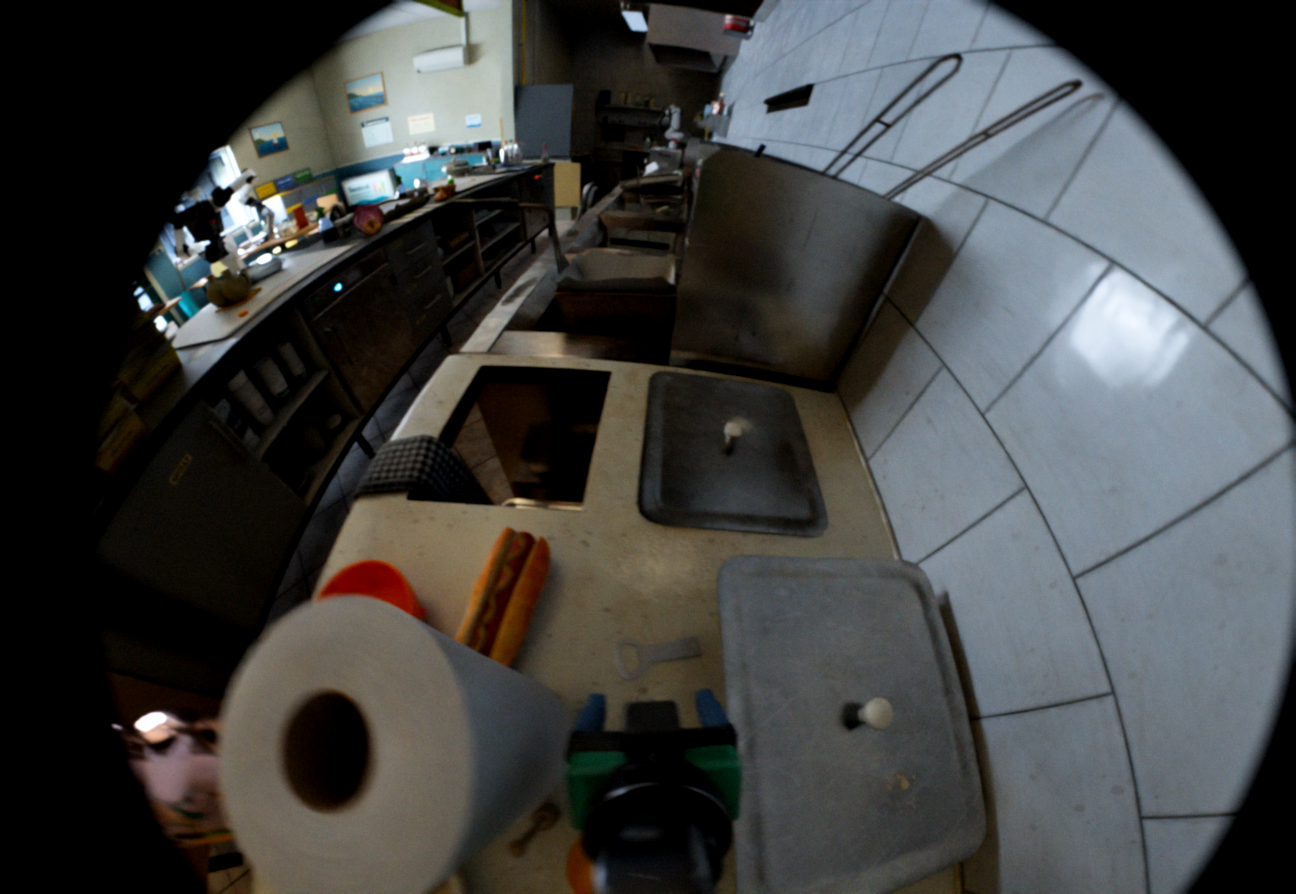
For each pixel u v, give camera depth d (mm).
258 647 88
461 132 3245
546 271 803
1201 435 113
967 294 320
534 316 724
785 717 272
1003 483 297
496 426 722
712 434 520
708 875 76
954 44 196
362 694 94
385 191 3361
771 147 1015
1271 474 70
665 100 3877
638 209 1640
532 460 828
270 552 818
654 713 149
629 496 437
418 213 1231
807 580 344
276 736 76
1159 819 101
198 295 1800
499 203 515
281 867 53
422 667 104
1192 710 105
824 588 343
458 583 342
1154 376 141
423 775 86
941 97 259
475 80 2605
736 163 330
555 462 838
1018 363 268
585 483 916
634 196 1587
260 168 1790
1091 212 152
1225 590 98
